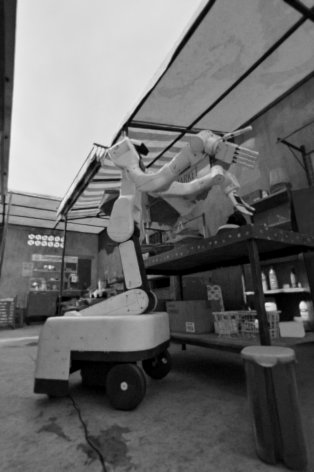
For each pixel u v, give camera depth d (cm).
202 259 193.5
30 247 806.7
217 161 425.3
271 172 300.2
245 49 230.1
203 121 343.0
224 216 396.5
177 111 299.0
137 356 110.5
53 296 663.7
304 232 176.5
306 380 136.0
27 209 680.3
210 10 188.3
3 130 293.3
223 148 107.6
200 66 234.7
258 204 309.3
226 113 333.1
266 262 301.1
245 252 171.6
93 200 531.5
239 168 381.2
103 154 323.5
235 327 153.8
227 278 375.8
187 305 161.7
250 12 195.8
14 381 153.7
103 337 114.1
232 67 248.0
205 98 285.5
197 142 111.4
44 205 653.8
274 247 158.5
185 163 120.1
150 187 126.0
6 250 769.1
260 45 231.4
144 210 491.0
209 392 123.0
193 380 142.7
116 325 113.9
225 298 374.4
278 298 300.6
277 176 291.9
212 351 223.0
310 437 81.3
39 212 702.8
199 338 135.5
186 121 329.5
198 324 154.6
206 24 197.0
